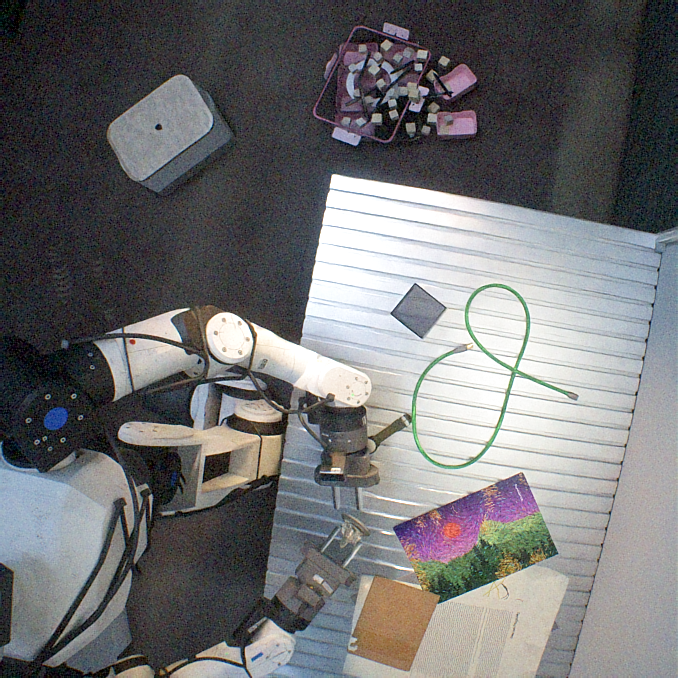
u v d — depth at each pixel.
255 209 1.945
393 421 1.164
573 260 1.171
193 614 1.914
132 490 0.663
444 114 1.905
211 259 1.941
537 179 1.947
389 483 1.161
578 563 1.157
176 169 1.839
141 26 1.960
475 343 1.167
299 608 0.926
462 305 1.169
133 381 0.702
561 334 1.168
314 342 1.167
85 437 0.640
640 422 1.114
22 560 0.579
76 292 1.939
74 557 0.602
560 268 1.183
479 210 1.173
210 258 1.942
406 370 1.166
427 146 1.949
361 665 1.152
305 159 1.949
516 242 1.184
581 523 1.159
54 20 1.962
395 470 1.162
